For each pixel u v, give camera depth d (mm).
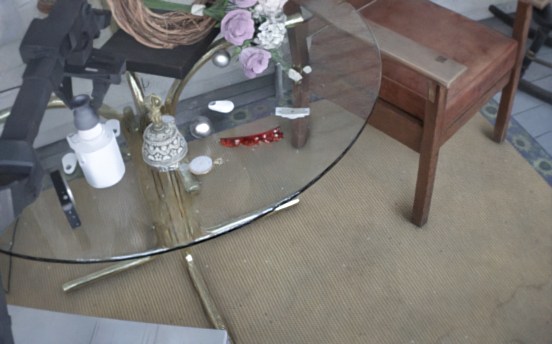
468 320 1601
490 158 2043
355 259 1780
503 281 1680
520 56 1805
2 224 598
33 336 898
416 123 1620
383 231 1847
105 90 929
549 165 2001
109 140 987
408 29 1798
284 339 1606
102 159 988
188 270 1756
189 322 1661
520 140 2099
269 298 1703
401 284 1705
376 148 2110
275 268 1776
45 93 703
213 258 1815
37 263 1833
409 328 1601
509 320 1586
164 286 1751
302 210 1929
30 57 739
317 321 1639
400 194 1950
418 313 1632
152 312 1689
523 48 1793
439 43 1735
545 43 2528
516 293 1646
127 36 1324
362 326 1618
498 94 2304
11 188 589
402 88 1615
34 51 727
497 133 2065
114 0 1103
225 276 1766
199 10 1216
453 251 1773
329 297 1692
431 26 1806
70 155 1086
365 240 1827
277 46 1193
